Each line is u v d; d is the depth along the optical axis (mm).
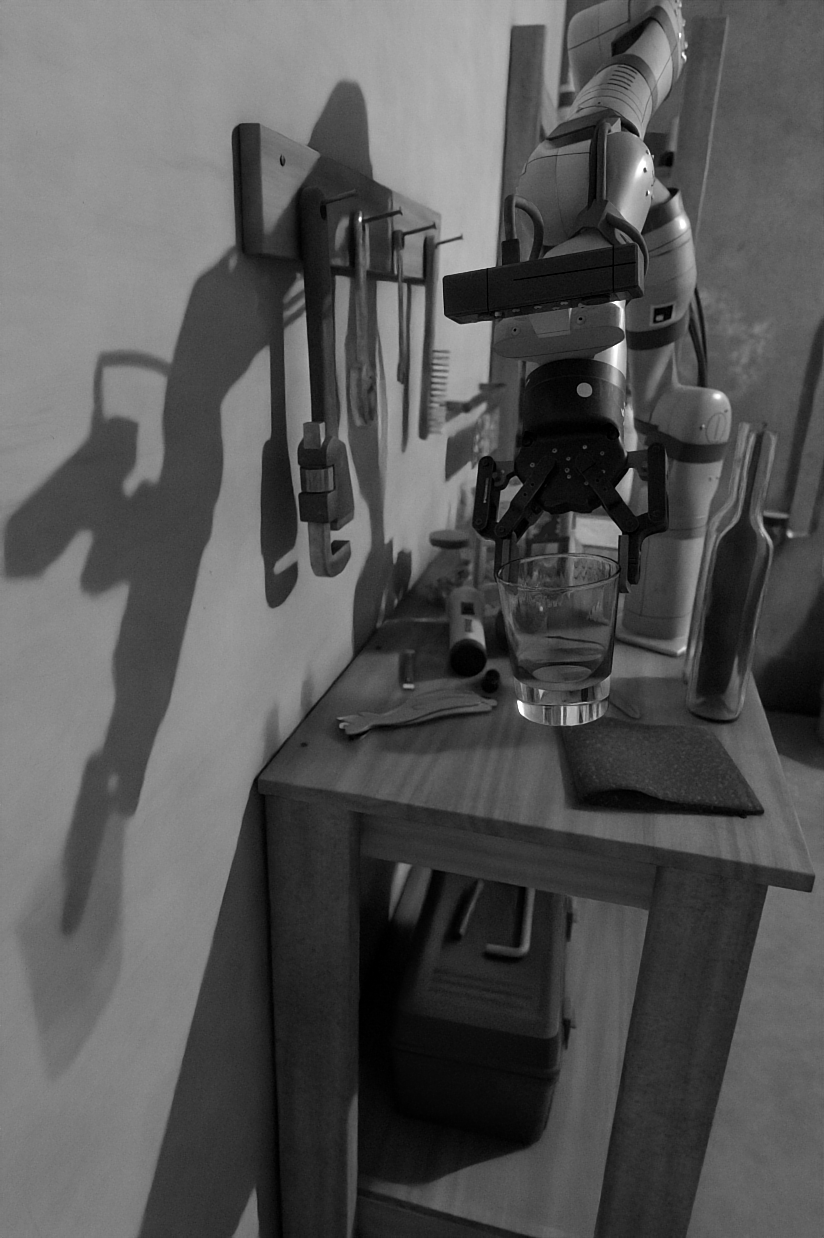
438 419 1177
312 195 673
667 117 2380
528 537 1184
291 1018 905
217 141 583
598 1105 1152
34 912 486
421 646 1099
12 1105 488
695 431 1014
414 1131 1107
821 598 2735
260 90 636
